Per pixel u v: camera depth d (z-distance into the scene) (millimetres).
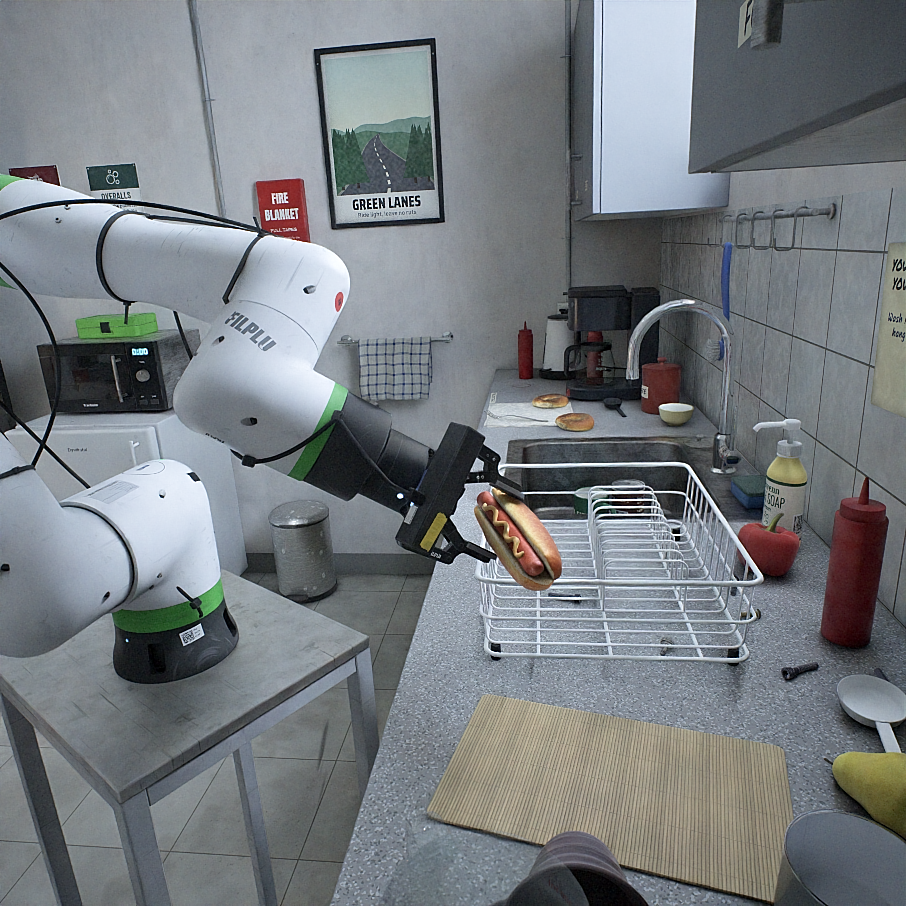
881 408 912
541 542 671
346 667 893
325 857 1655
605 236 2534
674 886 540
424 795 642
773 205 1316
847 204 1003
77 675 863
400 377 2703
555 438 1736
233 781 1908
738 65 459
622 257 2549
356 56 2447
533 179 2505
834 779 635
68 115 2632
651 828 589
